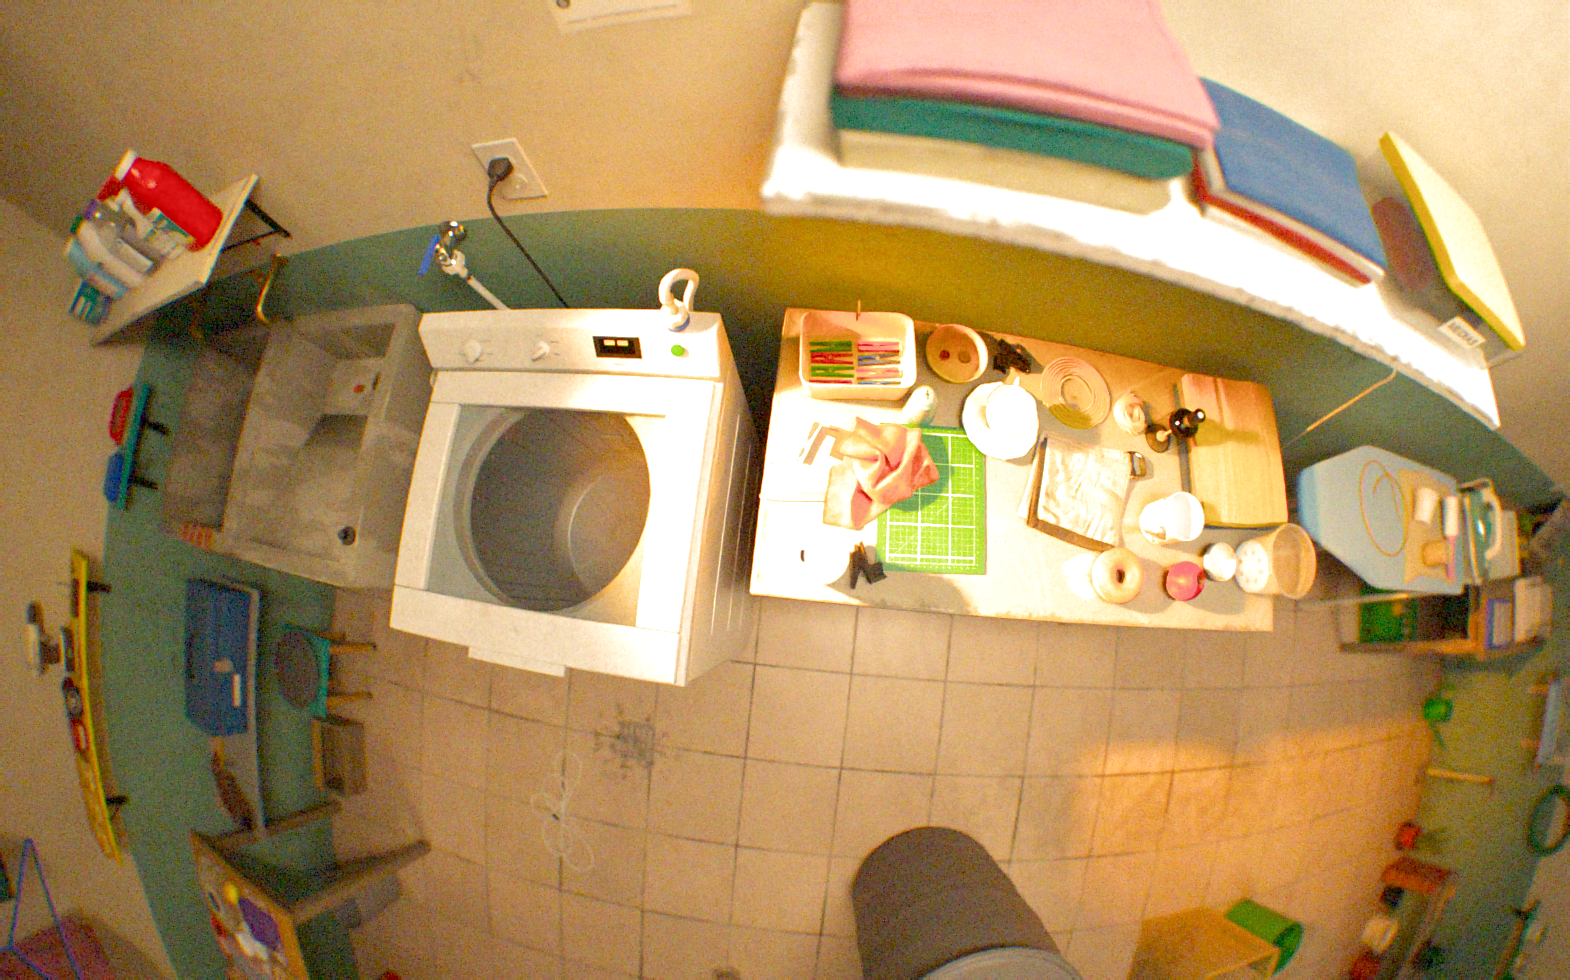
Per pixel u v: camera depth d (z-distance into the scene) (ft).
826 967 4.867
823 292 2.847
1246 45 0.903
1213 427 2.685
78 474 1.540
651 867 5.054
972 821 5.144
